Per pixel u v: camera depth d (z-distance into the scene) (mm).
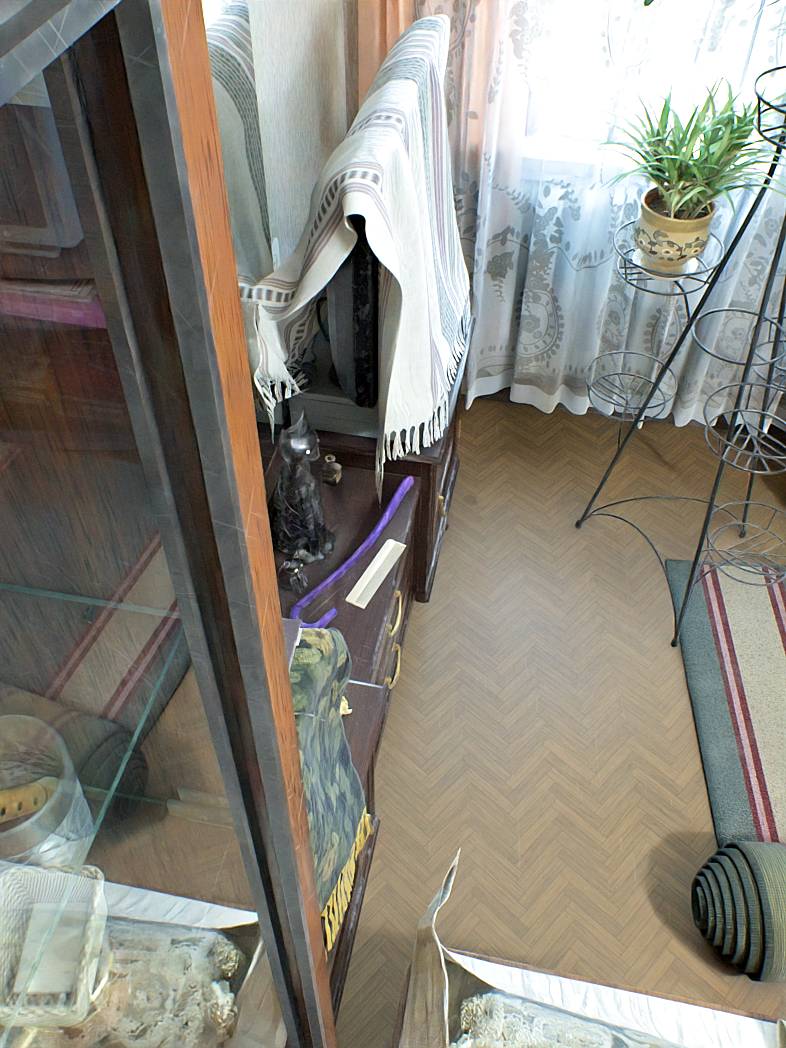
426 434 1677
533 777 1956
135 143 256
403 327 1512
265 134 1715
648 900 1782
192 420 320
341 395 1672
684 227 1713
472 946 1724
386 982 1682
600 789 1937
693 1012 1173
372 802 1563
